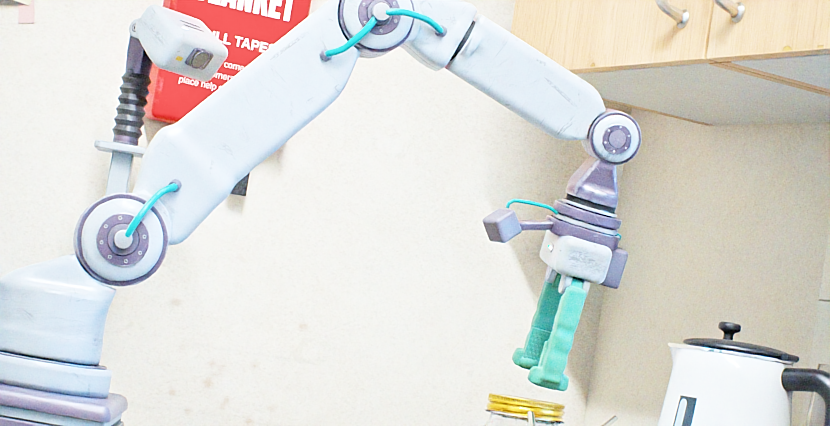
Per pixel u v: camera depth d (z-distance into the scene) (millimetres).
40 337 1587
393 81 2440
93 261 1611
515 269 2525
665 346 2443
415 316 2457
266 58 1664
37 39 2223
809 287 2211
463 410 2491
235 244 2341
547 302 1795
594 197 1728
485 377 2506
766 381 1901
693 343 1931
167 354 2301
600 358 2569
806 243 2230
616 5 2107
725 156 2402
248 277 2350
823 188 2220
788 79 1976
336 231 2404
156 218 1626
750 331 2294
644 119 2578
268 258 2362
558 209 1740
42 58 2226
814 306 2197
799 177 2264
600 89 2279
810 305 2204
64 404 1535
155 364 2294
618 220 1739
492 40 1708
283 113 1664
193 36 2054
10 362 1575
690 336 2400
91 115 2255
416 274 2457
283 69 1665
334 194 2403
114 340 2270
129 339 2279
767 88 2059
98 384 1608
